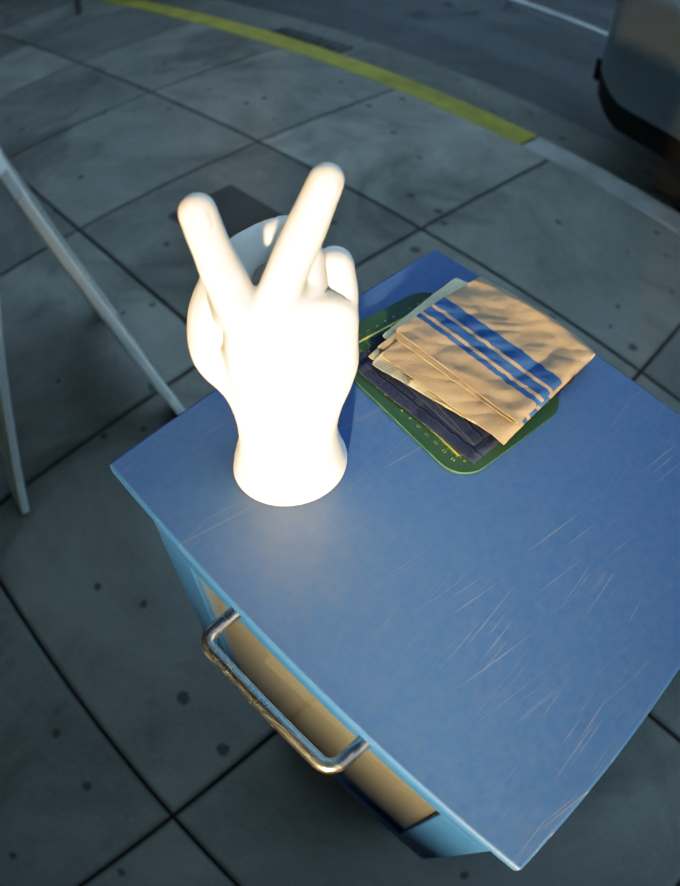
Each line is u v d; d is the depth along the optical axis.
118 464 0.510
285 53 3.354
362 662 0.425
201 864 1.139
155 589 1.502
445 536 0.481
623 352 1.984
